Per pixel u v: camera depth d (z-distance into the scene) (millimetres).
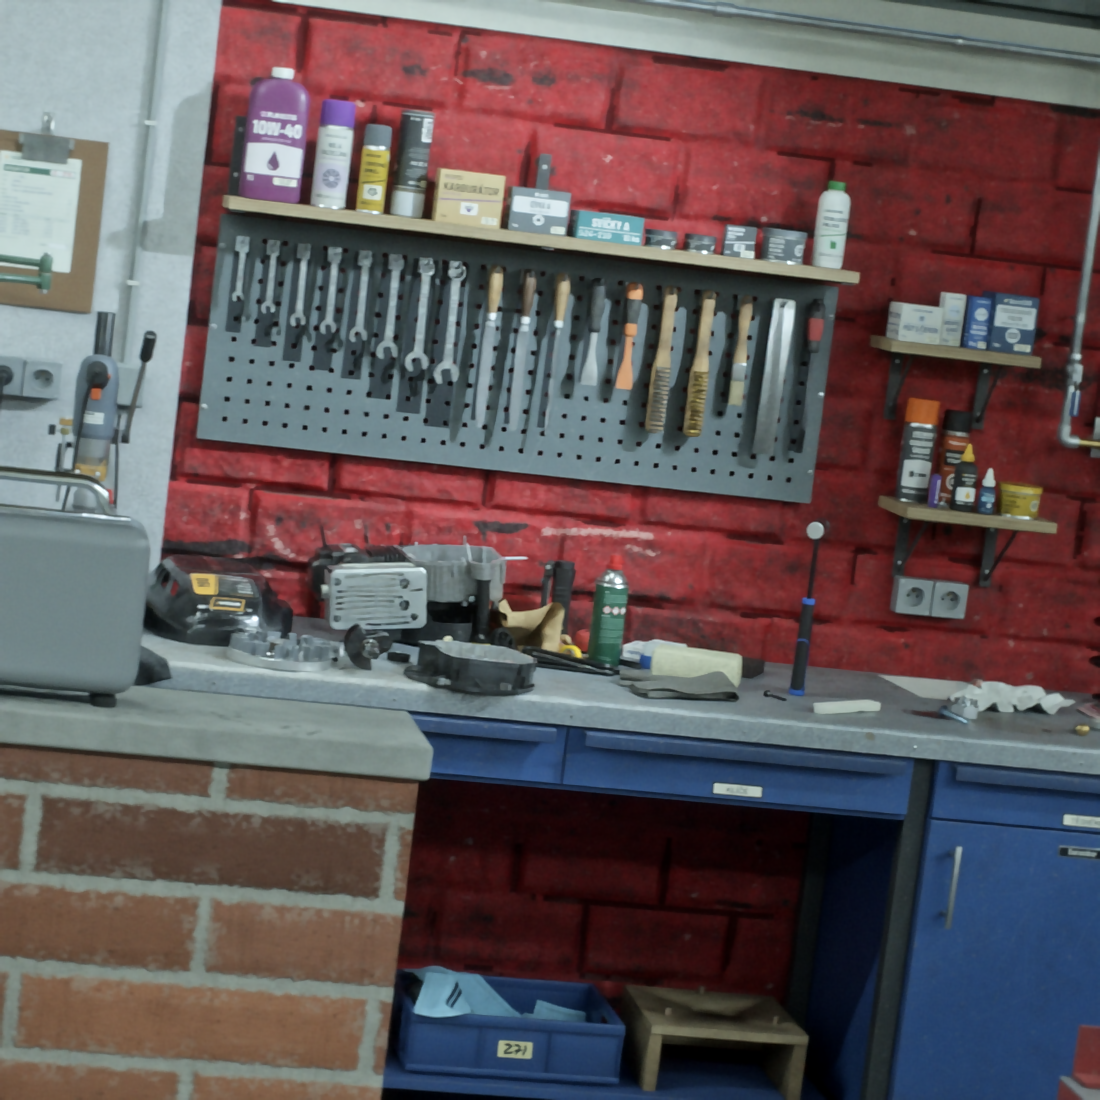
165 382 6047
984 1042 5770
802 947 6332
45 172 5949
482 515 6191
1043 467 6354
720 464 6221
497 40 6075
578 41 6097
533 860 6295
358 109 6047
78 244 5977
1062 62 6244
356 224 6073
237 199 5864
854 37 6171
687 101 6142
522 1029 5874
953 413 6218
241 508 6108
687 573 6266
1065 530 6379
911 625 6360
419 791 6240
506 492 6186
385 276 6067
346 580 5783
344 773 2673
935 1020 5750
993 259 6295
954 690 6217
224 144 6012
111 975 2668
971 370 6305
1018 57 6228
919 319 6137
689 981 6389
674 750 5571
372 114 6059
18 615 2630
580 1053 5900
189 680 5437
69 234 5971
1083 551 6399
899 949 5744
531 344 6129
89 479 2662
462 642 5927
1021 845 5731
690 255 6013
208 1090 2691
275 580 6138
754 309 6190
